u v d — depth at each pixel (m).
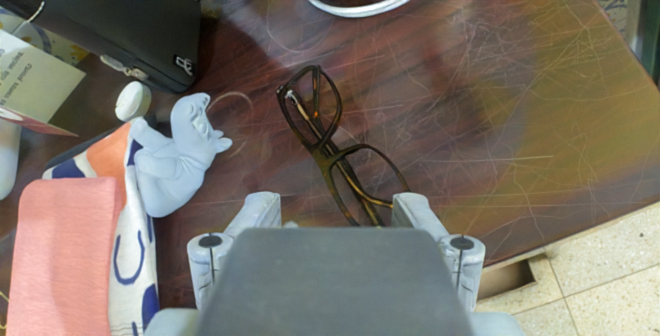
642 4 0.516
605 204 0.201
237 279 0.052
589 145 0.212
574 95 0.222
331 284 0.051
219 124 0.340
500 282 0.954
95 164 0.361
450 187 0.241
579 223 0.205
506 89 0.241
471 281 0.125
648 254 0.829
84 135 0.437
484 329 0.073
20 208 0.400
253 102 0.329
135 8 0.302
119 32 0.286
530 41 0.241
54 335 0.347
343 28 0.309
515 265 0.949
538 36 0.240
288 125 0.307
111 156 0.351
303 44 0.322
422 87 0.266
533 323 0.901
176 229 0.331
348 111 0.287
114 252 0.330
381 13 0.297
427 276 0.053
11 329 0.384
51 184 0.378
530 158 0.225
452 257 0.127
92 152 0.365
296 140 0.300
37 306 0.353
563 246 0.915
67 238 0.345
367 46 0.294
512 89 0.239
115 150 0.349
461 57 0.259
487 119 0.241
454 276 0.117
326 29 0.316
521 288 0.868
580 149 0.213
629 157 0.201
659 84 0.569
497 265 0.228
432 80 0.264
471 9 0.265
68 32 0.262
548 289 0.906
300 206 0.284
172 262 0.324
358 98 0.286
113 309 0.317
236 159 0.321
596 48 0.222
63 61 0.492
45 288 0.351
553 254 0.806
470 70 0.254
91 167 0.369
